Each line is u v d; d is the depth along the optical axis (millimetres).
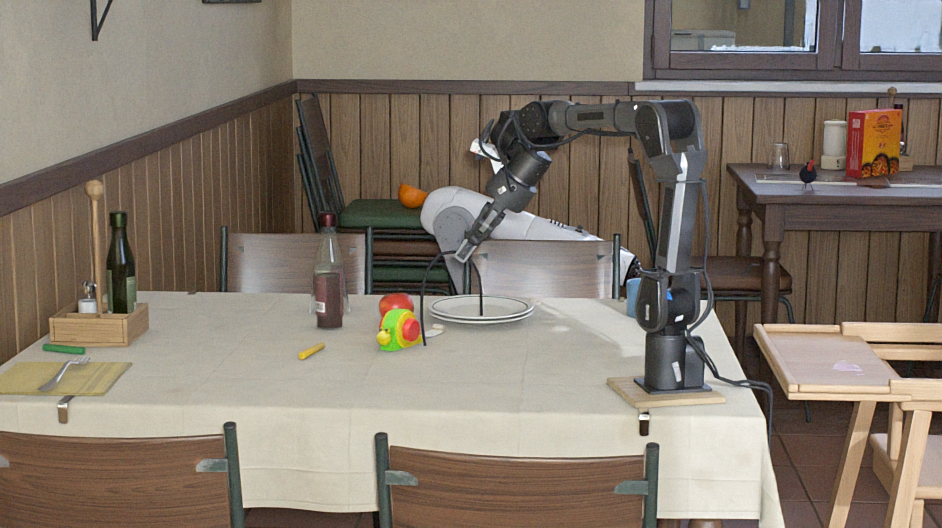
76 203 2931
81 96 2950
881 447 2633
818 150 5252
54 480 1875
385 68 5283
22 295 2640
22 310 2641
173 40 3650
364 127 5329
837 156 5037
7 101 2552
